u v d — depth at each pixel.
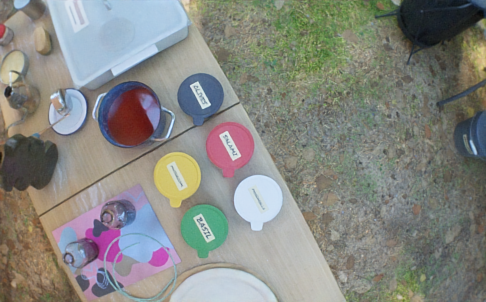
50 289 1.567
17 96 0.689
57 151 0.744
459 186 1.596
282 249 0.746
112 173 0.766
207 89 0.722
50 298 1.561
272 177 0.761
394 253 1.570
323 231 1.588
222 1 1.699
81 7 0.722
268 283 0.737
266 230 0.750
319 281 0.737
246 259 0.744
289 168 1.616
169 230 0.752
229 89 0.779
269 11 1.693
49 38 0.800
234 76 1.662
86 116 0.764
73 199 0.760
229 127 0.715
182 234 0.694
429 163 1.611
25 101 0.717
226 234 0.694
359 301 1.548
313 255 0.743
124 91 0.739
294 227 0.750
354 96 1.646
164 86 0.782
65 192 0.761
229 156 0.709
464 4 1.028
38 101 0.774
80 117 0.770
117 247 0.745
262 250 0.746
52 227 0.753
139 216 0.752
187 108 0.719
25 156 0.607
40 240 1.592
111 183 0.763
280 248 0.746
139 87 0.726
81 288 0.735
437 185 1.599
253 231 0.750
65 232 0.749
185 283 0.715
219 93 0.721
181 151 0.768
